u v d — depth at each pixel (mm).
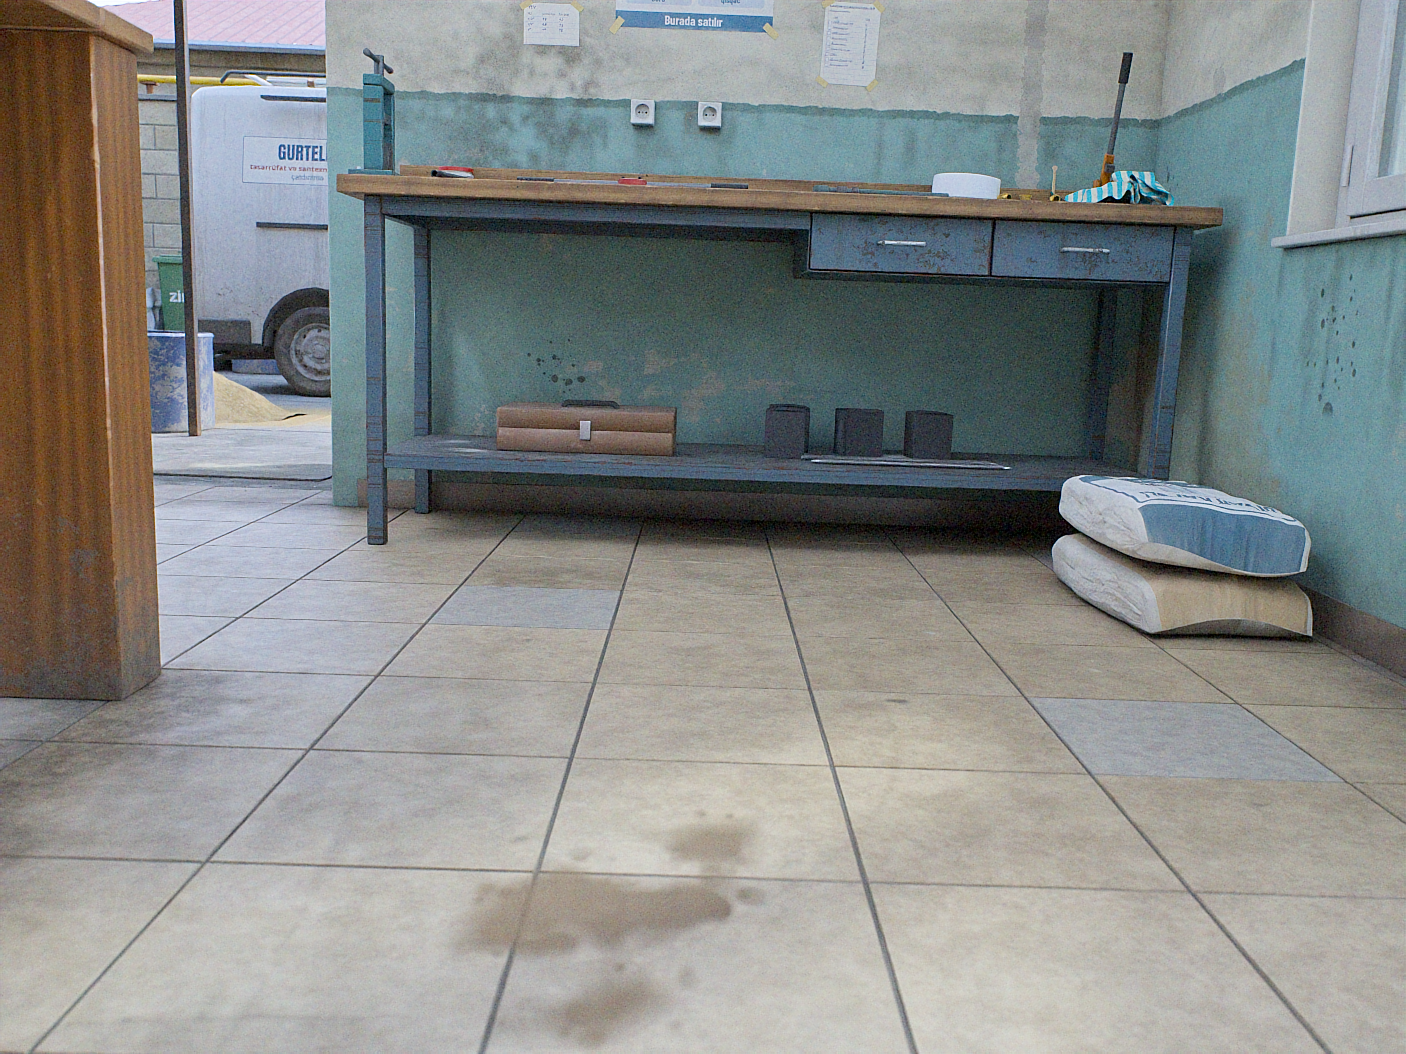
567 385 3476
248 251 7564
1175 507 2308
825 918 1178
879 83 3347
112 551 1700
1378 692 2016
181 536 2979
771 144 3371
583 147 3368
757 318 3449
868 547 3172
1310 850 1377
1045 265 2863
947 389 3487
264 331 7655
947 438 3208
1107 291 3356
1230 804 1505
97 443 1675
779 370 3474
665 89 3345
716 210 2841
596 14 3311
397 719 1705
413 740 1624
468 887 1214
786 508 3532
